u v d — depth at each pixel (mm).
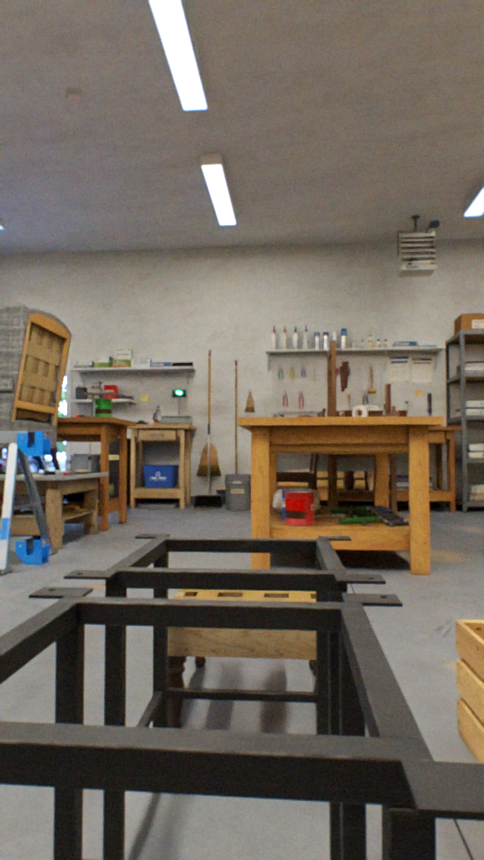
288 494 3075
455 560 3215
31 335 3794
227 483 6091
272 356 6760
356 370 6639
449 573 2864
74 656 636
